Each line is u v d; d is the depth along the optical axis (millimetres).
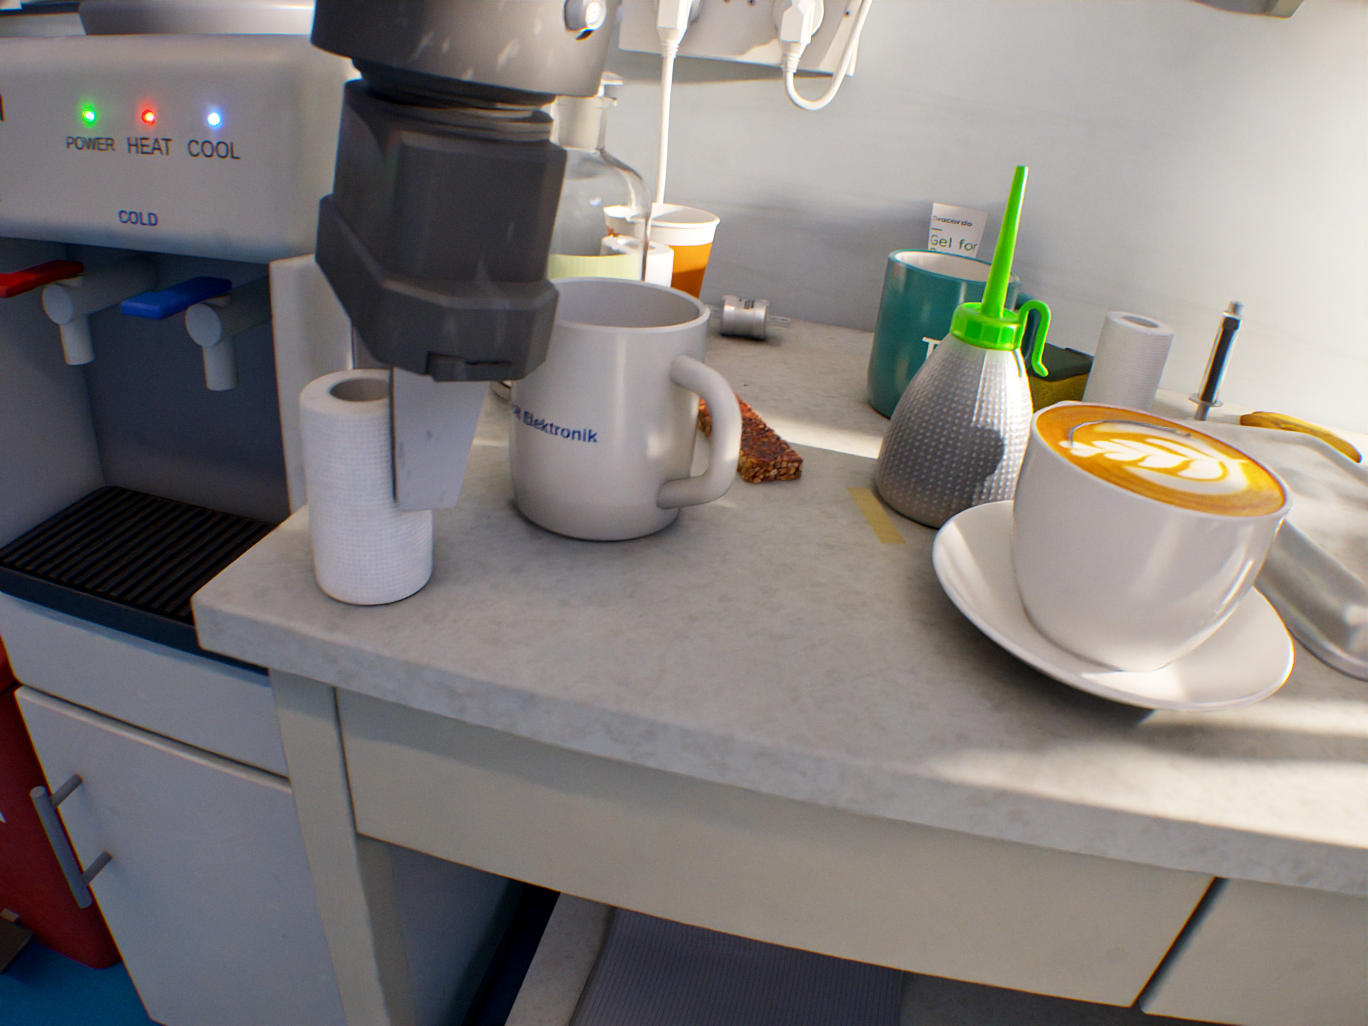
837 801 287
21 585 526
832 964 791
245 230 395
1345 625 348
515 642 312
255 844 603
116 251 549
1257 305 642
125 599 515
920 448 409
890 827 317
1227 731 304
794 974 785
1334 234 605
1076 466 293
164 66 368
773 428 509
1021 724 299
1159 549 281
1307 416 669
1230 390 675
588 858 357
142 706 567
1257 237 620
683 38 616
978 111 629
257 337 555
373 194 249
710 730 285
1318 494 455
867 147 658
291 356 424
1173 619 293
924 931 338
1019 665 330
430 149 227
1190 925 312
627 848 349
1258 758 291
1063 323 683
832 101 648
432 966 751
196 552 608
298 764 368
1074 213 645
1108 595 296
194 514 610
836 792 286
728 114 668
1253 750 295
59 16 730
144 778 602
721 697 298
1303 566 378
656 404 351
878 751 281
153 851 645
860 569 381
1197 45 573
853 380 599
